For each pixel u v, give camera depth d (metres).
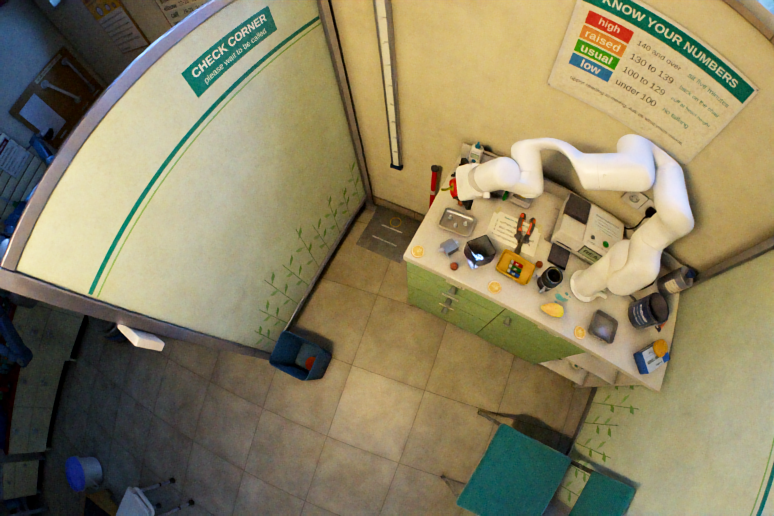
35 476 1.667
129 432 1.803
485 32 0.583
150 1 0.589
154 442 1.775
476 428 1.653
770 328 0.452
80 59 0.955
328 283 1.870
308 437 1.713
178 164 0.597
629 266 0.615
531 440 1.191
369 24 0.690
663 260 0.959
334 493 1.643
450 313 1.503
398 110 1.061
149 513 1.270
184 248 0.764
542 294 0.996
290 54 0.676
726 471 0.468
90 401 1.882
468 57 0.697
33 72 0.651
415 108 1.022
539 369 1.681
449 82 0.830
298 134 0.957
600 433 1.235
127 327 0.664
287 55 0.670
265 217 1.054
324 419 1.726
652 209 0.806
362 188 1.690
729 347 0.624
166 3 0.613
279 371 1.796
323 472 1.670
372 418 1.708
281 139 0.896
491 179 0.601
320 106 0.963
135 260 0.614
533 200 1.063
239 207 0.900
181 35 0.363
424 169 1.389
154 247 0.657
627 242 0.696
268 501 1.657
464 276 1.027
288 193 1.105
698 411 0.684
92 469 1.661
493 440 1.212
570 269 1.003
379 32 0.699
